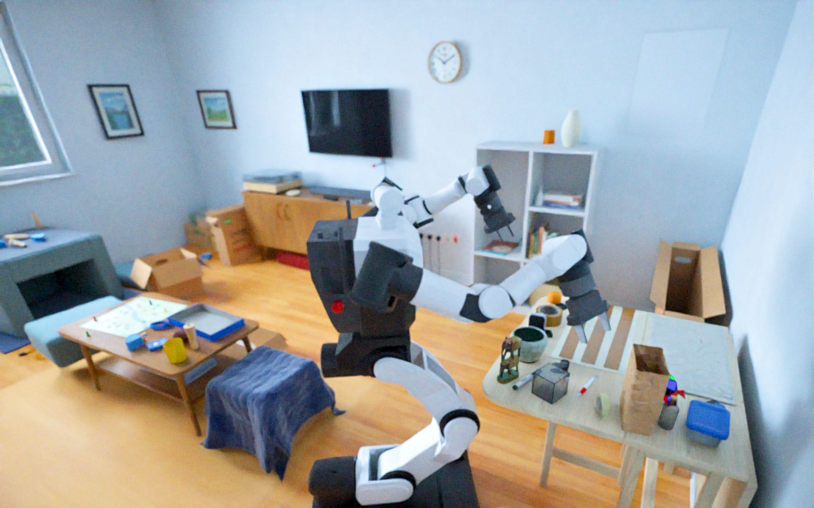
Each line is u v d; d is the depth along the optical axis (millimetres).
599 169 2823
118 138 4121
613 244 3093
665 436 1159
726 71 2413
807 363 1029
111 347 2188
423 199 1651
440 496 1657
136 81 4187
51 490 1940
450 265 3827
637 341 1580
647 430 1154
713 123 2535
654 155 2742
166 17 4164
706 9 2346
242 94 4121
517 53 2865
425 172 3557
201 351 2139
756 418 1296
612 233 3064
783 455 1043
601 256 3169
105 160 4095
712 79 2455
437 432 1550
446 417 1452
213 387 2005
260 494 1897
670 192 2787
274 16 3605
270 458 1922
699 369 1411
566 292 1143
